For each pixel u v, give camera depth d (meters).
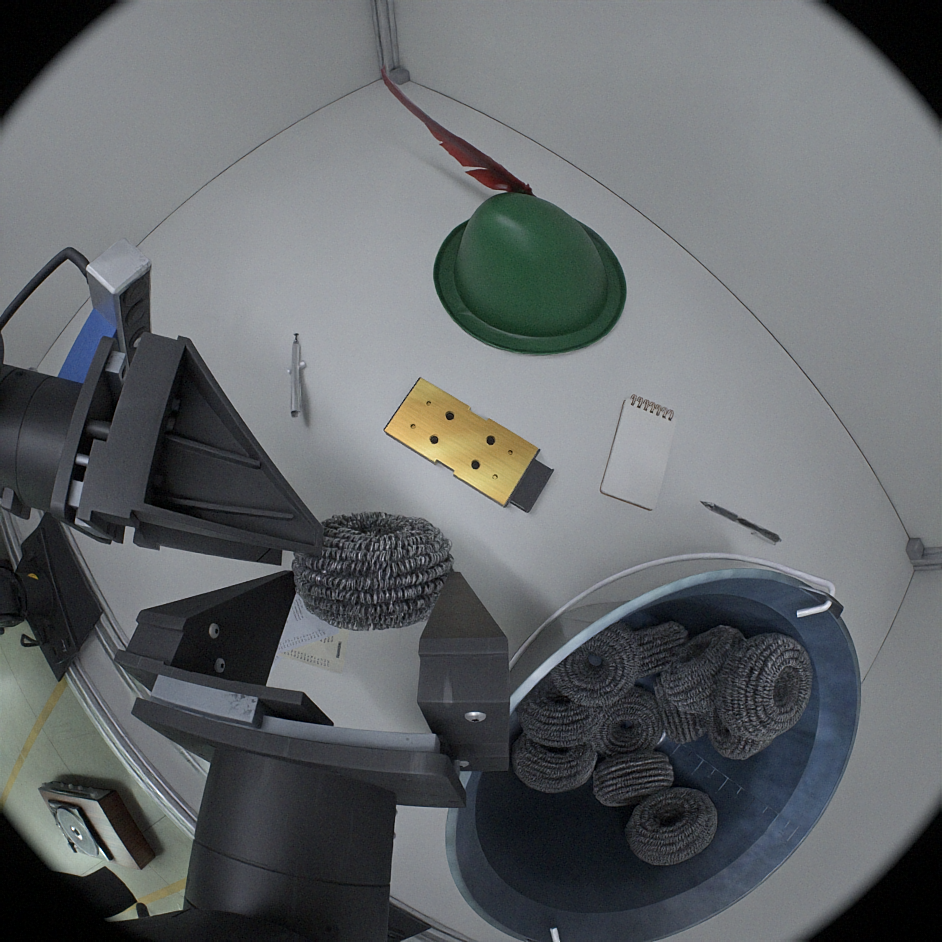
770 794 0.231
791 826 0.188
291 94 0.504
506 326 0.476
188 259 0.507
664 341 0.495
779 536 0.453
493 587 0.437
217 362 0.476
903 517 0.452
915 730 0.251
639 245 0.523
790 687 0.225
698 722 0.324
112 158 0.350
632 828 0.265
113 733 0.353
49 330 0.457
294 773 0.085
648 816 0.273
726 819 0.247
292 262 0.504
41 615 0.339
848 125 0.195
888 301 0.300
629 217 0.533
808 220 0.329
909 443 0.380
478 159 0.368
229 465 0.148
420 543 0.203
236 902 0.051
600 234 0.524
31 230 0.308
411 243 0.511
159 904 0.841
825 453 0.476
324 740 0.092
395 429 0.439
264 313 0.489
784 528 0.455
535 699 0.366
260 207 0.524
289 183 0.534
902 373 0.337
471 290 0.458
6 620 0.257
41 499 0.114
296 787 0.082
